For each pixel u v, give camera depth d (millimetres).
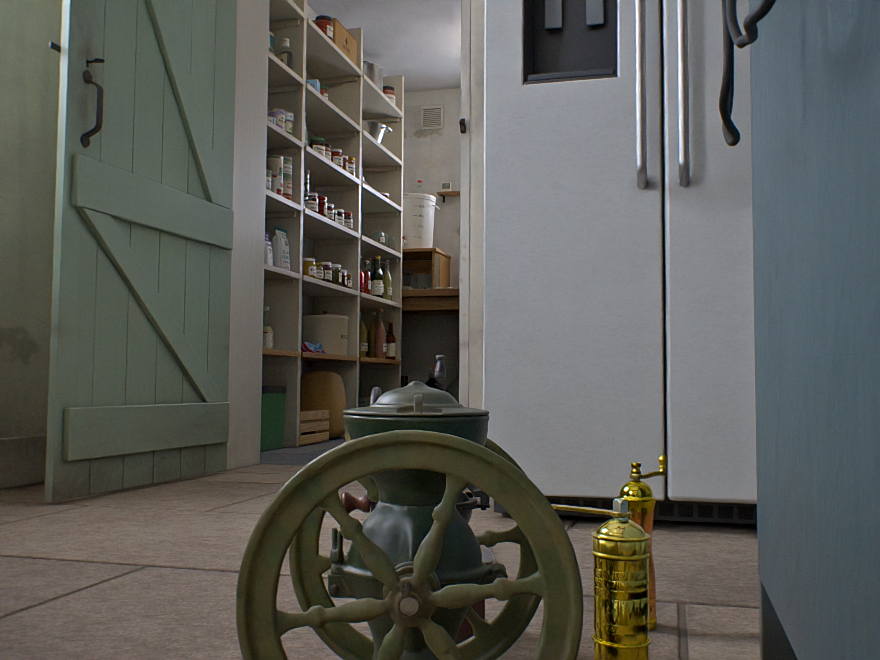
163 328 2515
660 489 1786
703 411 1774
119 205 2328
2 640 1015
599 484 1818
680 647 1016
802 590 585
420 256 6045
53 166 2630
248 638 555
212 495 2311
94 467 2253
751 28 423
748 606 1199
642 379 1809
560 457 1842
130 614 1132
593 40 2013
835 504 464
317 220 4319
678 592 1270
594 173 1862
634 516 1082
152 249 2503
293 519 562
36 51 2563
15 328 2471
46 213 2597
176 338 2577
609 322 1834
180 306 2633
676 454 1782
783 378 672
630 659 746
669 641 1031
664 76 1841
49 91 2616
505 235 1903
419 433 561
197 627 1075
